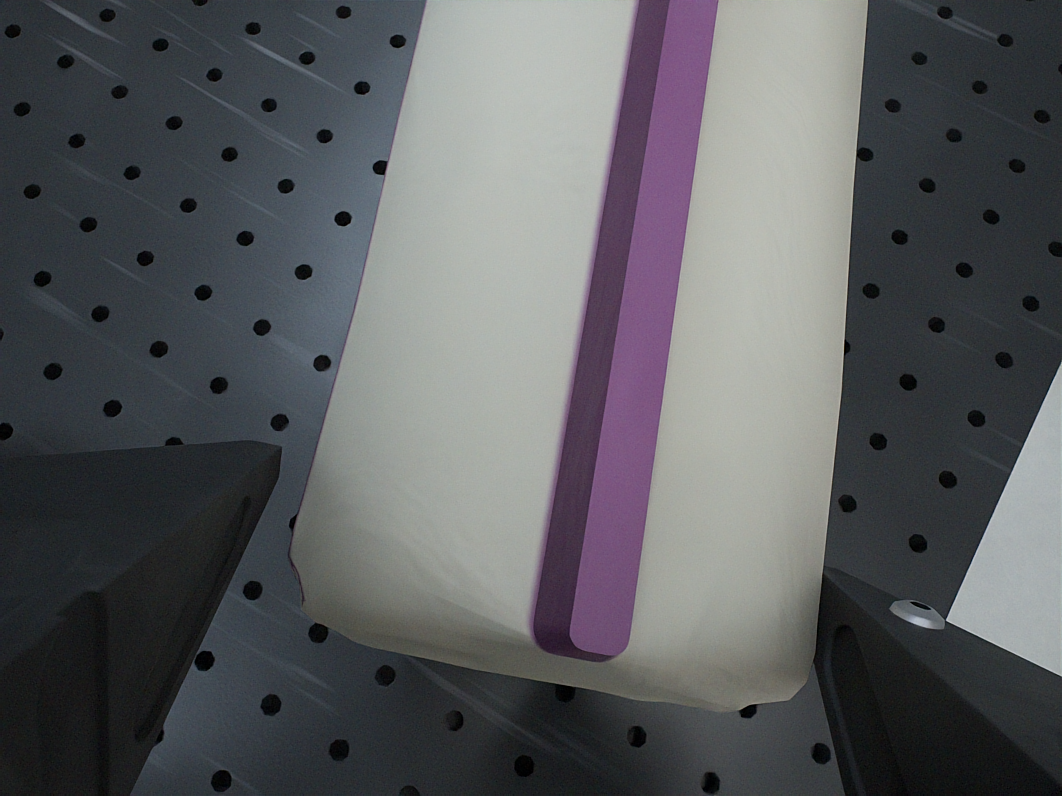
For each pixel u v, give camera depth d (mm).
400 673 263
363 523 97
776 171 103
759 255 99
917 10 336
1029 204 313
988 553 276
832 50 117
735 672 91
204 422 284
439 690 261
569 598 75
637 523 76
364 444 102
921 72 328
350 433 105
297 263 301
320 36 328
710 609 87
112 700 66
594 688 100
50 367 291
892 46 331
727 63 103
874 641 94
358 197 309
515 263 97
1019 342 297
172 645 82
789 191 103
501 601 85
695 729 260
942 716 79
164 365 289
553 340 92
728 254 97
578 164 99
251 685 261
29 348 290
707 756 257
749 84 104
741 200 100
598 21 105
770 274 100
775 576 95
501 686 262
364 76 323
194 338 292
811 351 106
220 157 312
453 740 257
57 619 53
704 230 96
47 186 308
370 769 255
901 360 295
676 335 92
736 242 98
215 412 285
